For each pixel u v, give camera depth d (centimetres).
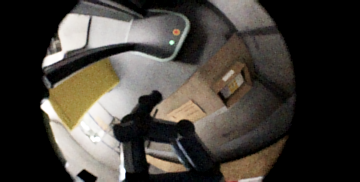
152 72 90.9
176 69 81.9
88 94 51.4
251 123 27.4
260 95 27.1
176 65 79.0
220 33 41.0
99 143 139.5
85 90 47.0
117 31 56.6
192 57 69.1
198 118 91.7
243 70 35.0
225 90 54.9
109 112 268.2
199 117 90.0
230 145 8.0
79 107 34.1
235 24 20.3
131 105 150.6
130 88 118.2
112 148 168.9
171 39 42.0
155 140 5.9
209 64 49.9
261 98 25.0
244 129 31.8
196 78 60.5
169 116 96.5
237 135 35.4
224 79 45.6
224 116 66.9
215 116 80.6
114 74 101.8
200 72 56.3
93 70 60.6
